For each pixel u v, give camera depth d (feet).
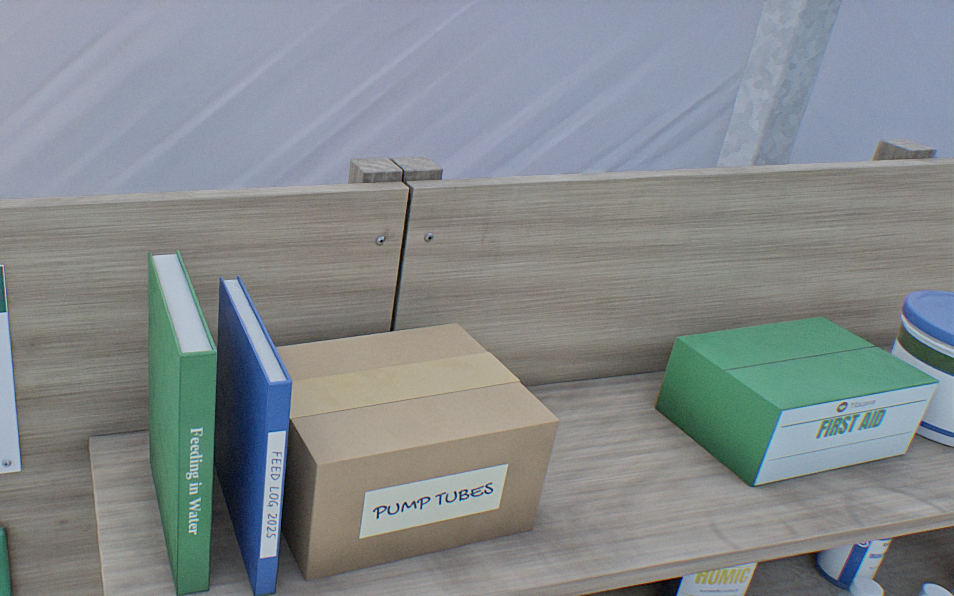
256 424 1.808
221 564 2.018
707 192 2.647
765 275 2.868
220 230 2.271
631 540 2.159
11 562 2.574
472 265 2.537
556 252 2.597
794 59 2.802
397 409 2.035
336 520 1.924
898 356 2.696
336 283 2.439
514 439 2.004
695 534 2.191
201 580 1.920
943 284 3.122
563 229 2.566
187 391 1.688
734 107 3.015
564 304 2.696
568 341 2.769
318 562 1.964
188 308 1.841
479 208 2.455
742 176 2.655
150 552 2.042
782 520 2.256
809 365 2.480
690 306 2.841
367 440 1.918
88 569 2.664
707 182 2.629
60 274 2.208
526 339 2.719
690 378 2.556
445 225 2.450
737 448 2.408
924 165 2.835
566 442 2.525
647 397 2.771
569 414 2.660
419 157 2.520
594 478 2.378
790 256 2.859
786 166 2.729
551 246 2.582
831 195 2.786
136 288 2.282
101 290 2.258
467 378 2.174
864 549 3.253
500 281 2.590
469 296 2.585
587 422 2.625
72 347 2.309
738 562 2.171
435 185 2.392
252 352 1.805
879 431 2.453
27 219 2.121
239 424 1.982
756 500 2.326
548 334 2.733
